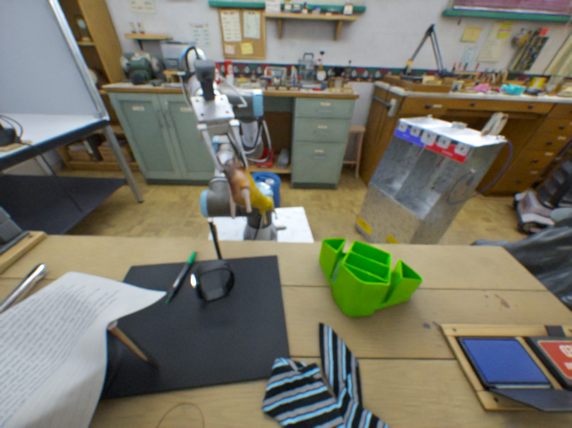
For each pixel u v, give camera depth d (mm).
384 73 2028
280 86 1703
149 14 1777
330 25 1814
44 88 1397
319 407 282
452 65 1981
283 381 297
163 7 1750
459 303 415
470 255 517
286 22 1805
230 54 1939
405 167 1514
